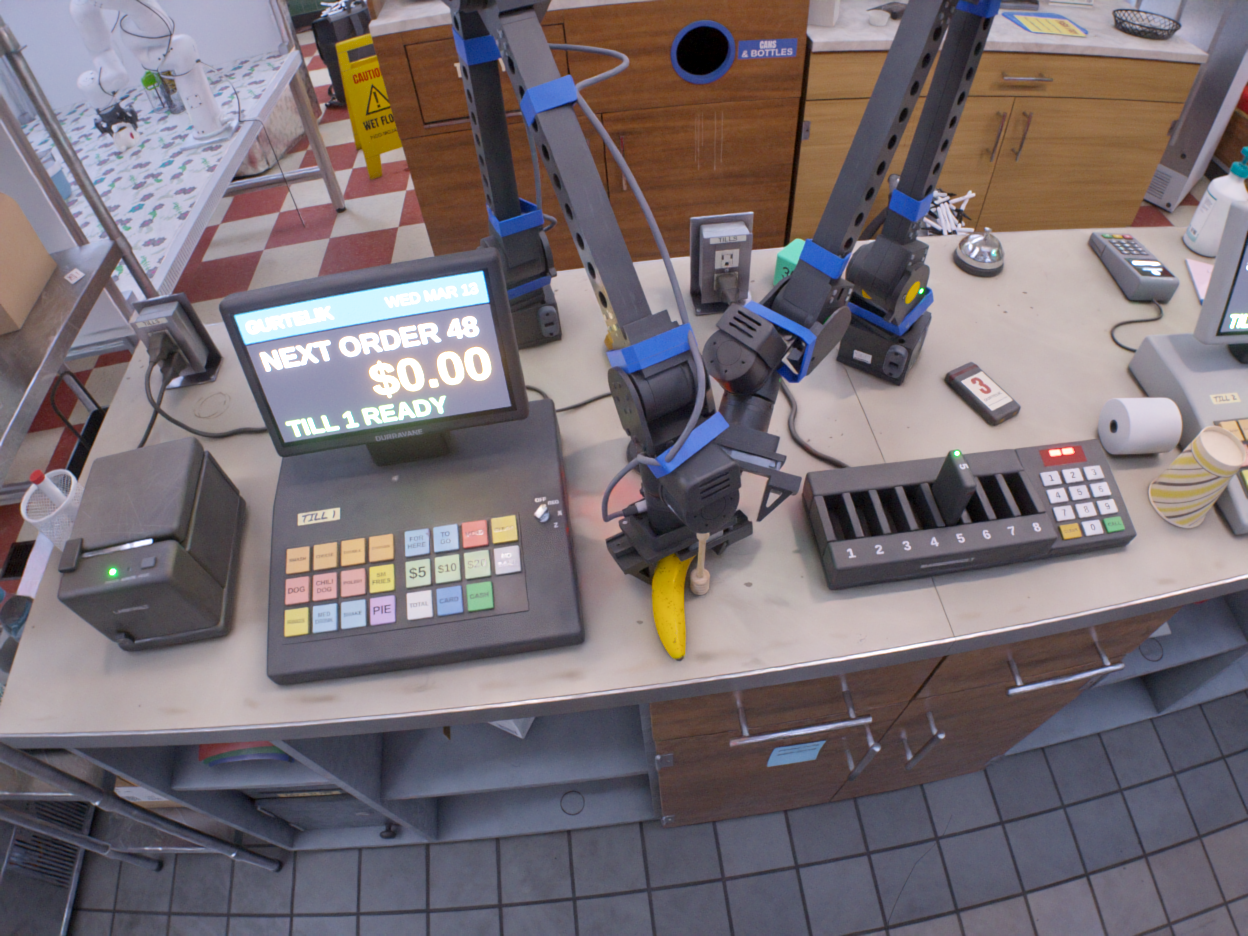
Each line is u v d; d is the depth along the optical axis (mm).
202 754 964
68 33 2210
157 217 1714
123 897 1354
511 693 711
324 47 3429
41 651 750
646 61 1767
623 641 741
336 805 1215
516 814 1381
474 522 765
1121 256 1054
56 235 1224
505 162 786
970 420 903
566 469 885
